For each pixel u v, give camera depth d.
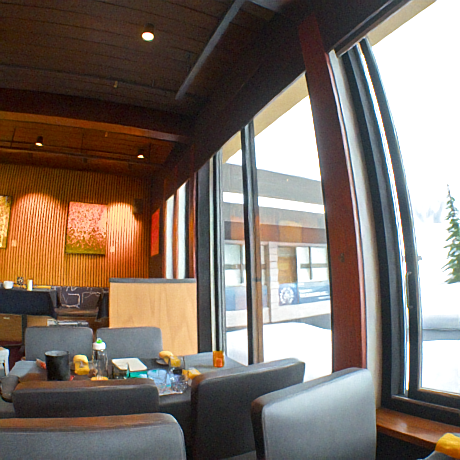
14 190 3.954
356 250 1.128
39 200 4.133
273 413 0.637
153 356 1.790
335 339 1.172
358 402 0.754
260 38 1.957
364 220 1.175
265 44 1.887
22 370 1.175
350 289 1.135
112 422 0.512
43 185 4.198
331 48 1.306
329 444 0.660
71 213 4.307
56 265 4.080
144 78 2.457
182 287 2.681
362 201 1.194
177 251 3.429
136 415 0.564
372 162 1.232
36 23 1.621
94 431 0.476
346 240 1.182
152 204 4.923
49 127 3.100
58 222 4.231
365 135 1.271
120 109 2.782
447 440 0.489
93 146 3.719
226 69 2.404
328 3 1.304
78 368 1.252
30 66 1.977
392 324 1.074
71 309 3.789
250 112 2.033
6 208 3.814
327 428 0.675
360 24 1.125
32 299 2.754
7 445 0.383
